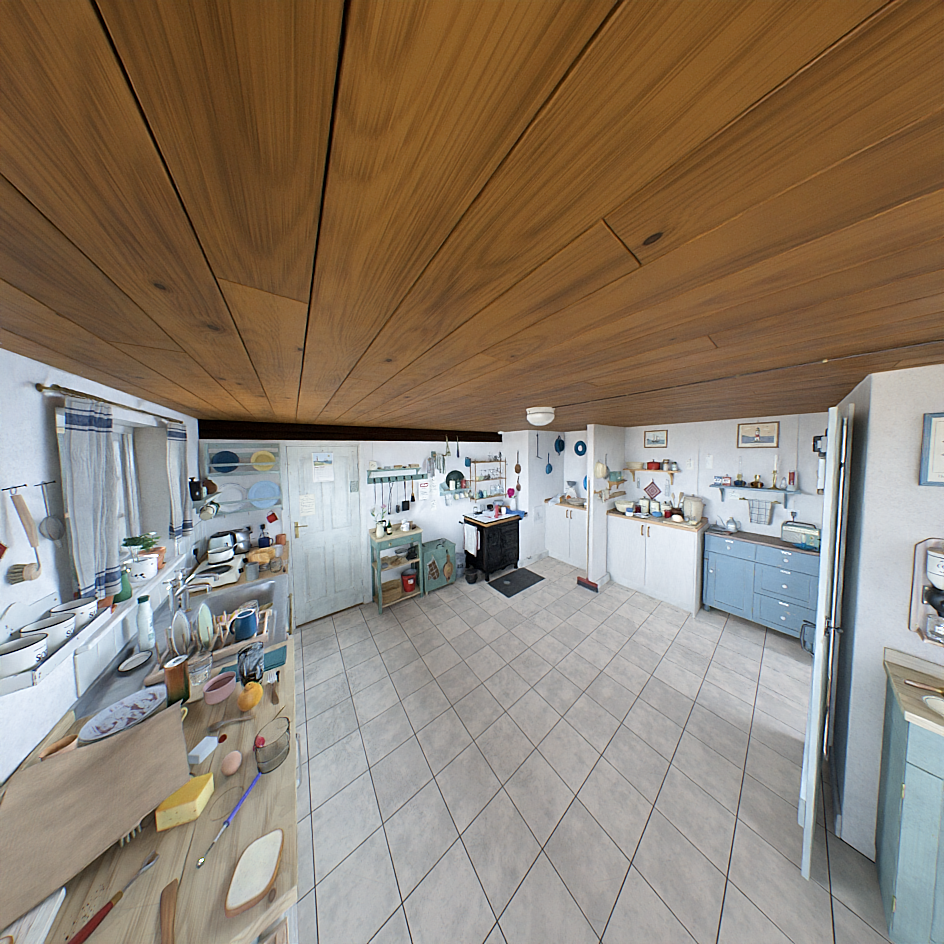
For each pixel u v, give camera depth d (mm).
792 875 1160
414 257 420
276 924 573
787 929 1031
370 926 1051
